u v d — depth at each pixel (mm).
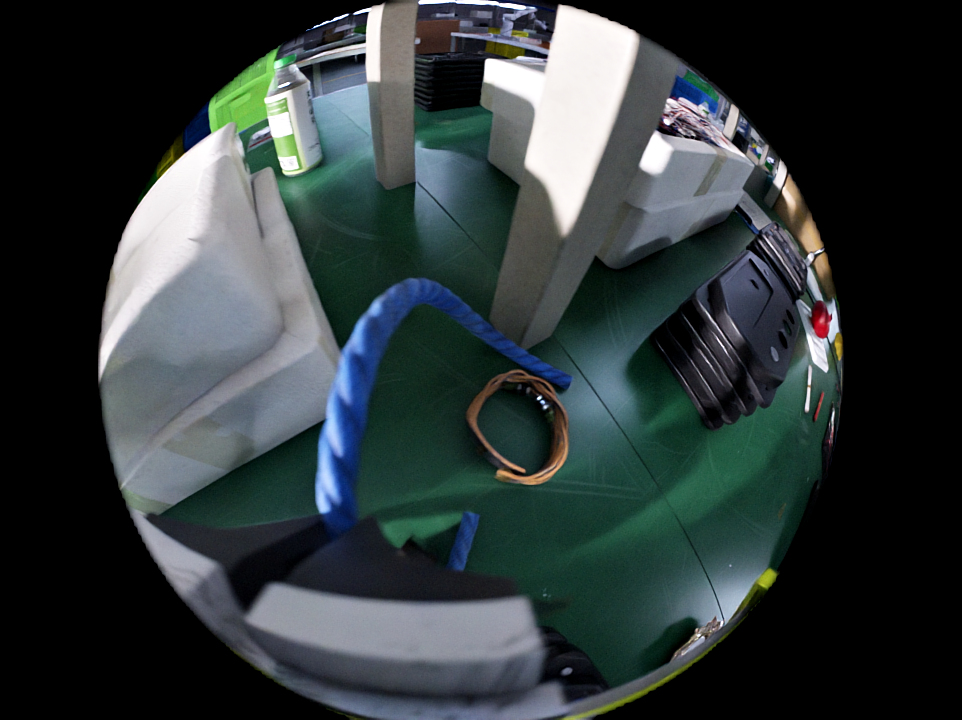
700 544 194
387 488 205
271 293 141
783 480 218
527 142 301
